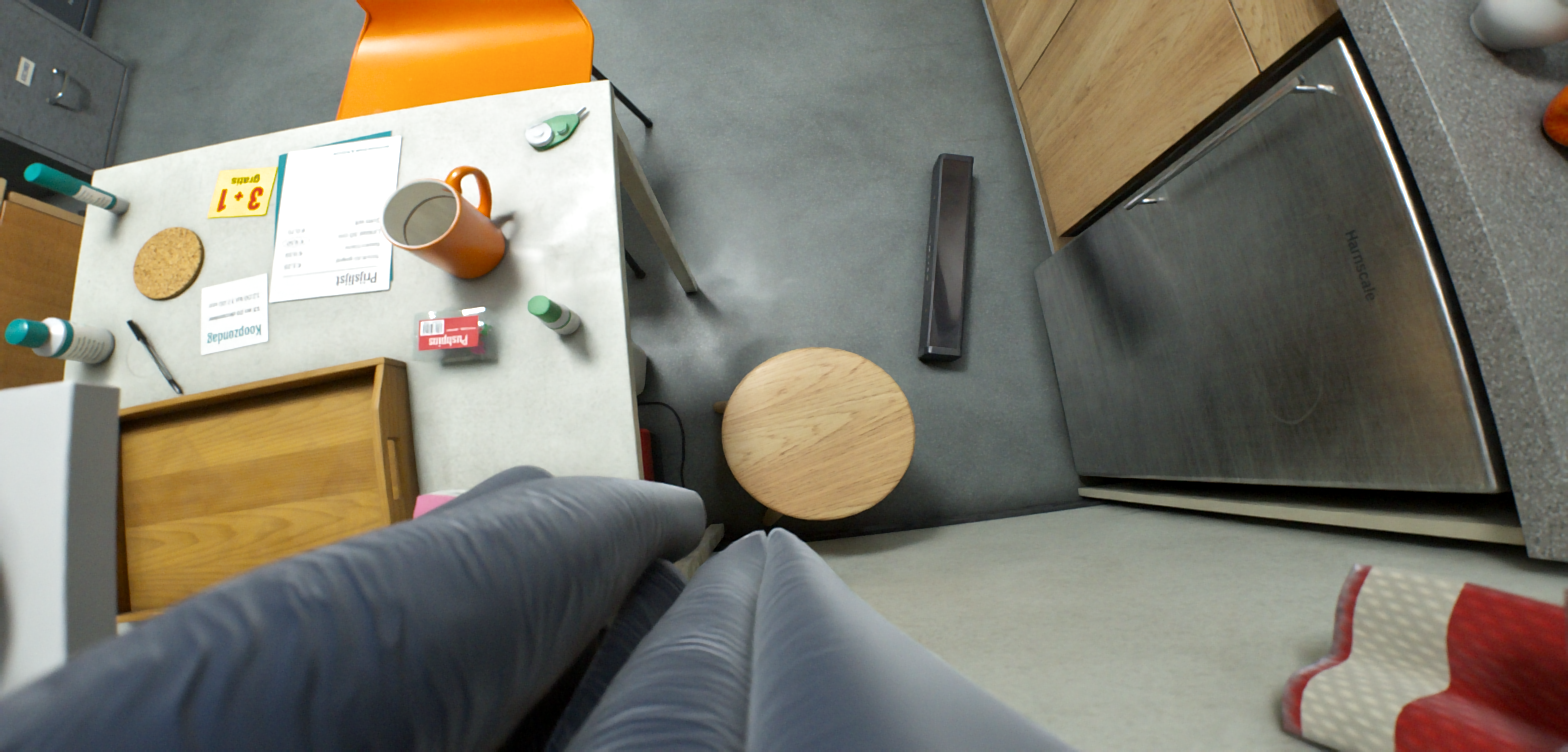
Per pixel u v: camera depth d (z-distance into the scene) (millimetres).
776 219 1371
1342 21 545
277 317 564
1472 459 457
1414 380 506
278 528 519
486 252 542
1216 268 755
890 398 847
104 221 583
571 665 362
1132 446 1010
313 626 111
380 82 924
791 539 350
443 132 601
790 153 1402
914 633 528
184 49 1466
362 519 522
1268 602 467
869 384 851
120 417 515
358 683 107
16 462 193
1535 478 395
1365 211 531
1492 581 410
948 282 1260
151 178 593
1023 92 1248
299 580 124
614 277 573
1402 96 456
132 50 1469
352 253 574
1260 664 354
